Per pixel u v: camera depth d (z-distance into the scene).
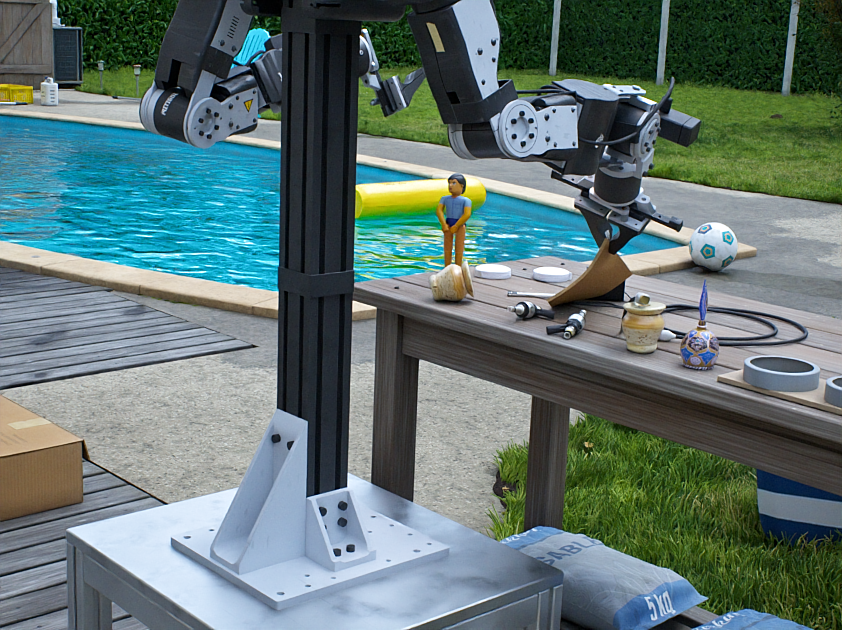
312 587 1.435
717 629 1.699
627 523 2.946
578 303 1.731
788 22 22.027
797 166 10.437
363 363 4.211
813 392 1.338
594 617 1.780
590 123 1.431
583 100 1.409
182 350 4.249
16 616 2.387
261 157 10.377
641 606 1.778
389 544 1.559
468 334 1.636
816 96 20.842
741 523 2.950
